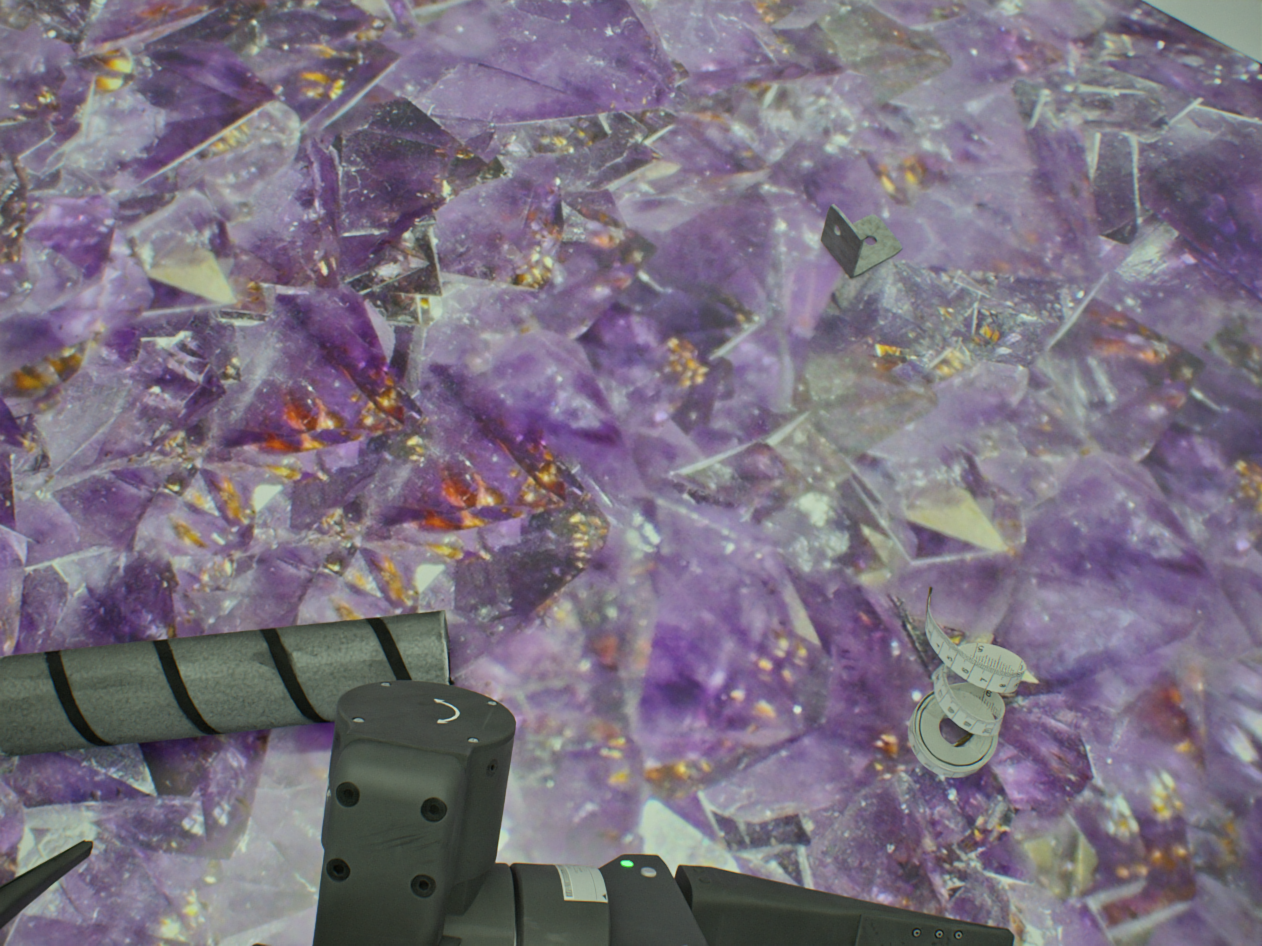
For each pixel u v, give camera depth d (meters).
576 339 0.834
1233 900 0.704
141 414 0.810
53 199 0.871
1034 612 0.767
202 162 0.884
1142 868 0.710
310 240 0.861
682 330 0.838
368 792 0.436
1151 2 0.946
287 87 0.909
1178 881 0.708
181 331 0.833
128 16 0.932
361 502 0.788
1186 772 0.731
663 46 0.928
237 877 0.703
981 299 0.850
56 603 0.761
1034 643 0.759
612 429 0.810
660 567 0.775
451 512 0.787
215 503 0.787
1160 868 0.711
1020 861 0.711
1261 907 0.703
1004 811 0.721
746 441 0.808
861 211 0.875
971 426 0.814
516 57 0.922
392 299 0.844
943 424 0.814
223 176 0.880
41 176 0.878
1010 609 0.767
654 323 0.839
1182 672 0.754
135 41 0.924
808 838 0.714
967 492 0.796
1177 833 0.718
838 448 0.807
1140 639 0.761
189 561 0.772
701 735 0.736
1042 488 0.798
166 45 0.923
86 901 0.697
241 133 0.894
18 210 0.867
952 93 0.915
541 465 0.800
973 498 0.795
